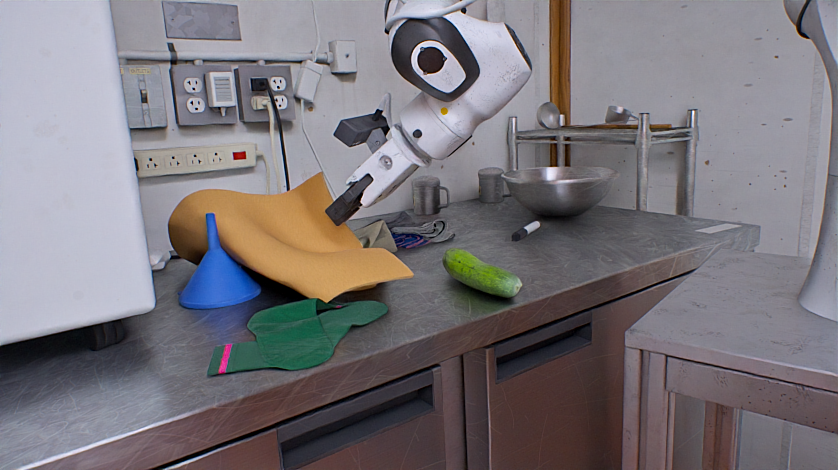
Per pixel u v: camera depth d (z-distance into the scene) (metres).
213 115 1.173
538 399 0.818
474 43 0.679
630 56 1.606
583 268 0.904
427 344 0.673
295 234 0.904
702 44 1.441
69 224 0.592
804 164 1.301
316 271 0.765
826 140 1.259
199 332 0.714
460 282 0.864
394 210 1.522
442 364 0.775
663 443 0.578
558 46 1.779
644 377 0.579
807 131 1.285
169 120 1.168
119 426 0.501
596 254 0.983
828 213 0.590
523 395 0.798
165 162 1.142
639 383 0.578
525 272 0.899
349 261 0.795
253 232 0.820
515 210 1.433
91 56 0.583
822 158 1.270
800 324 0.570
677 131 1.408
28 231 0.572
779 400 0.500
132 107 1.079
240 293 0.822
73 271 0.600
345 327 0.683
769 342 0.533
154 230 1.181
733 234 1.078
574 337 0.887
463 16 0.684
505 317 0.744
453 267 0.845
